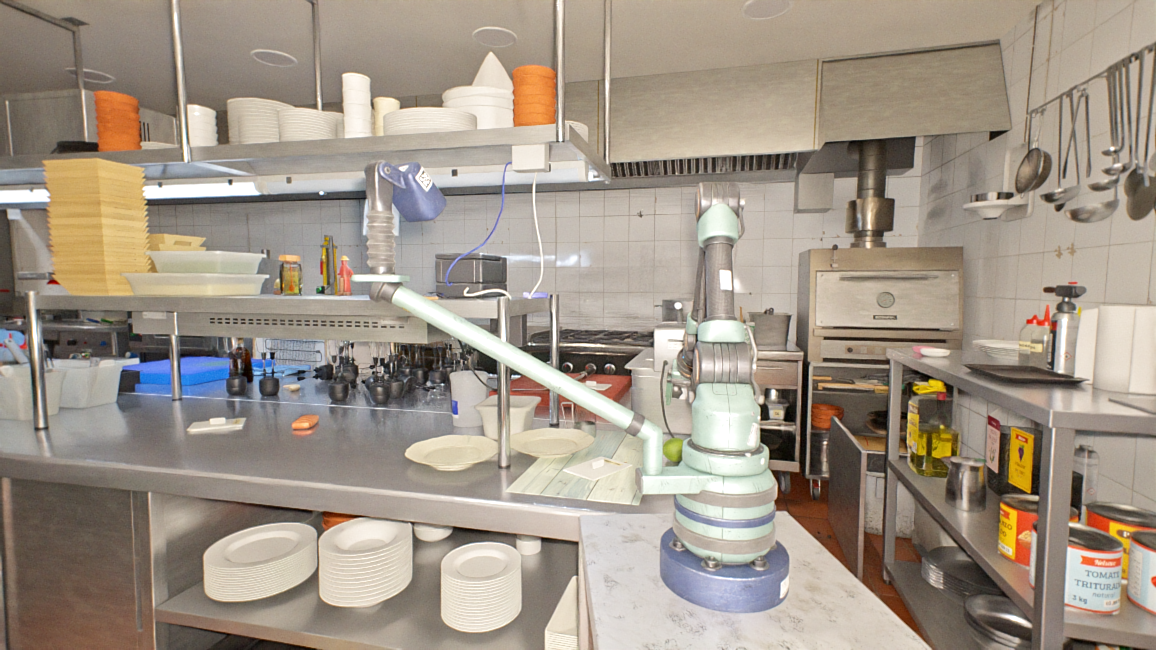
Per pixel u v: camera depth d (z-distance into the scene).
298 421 1.756
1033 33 2.564
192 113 2.089
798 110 3.117
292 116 1.729
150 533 1.448
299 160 1.918
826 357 3.248
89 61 3.229
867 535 2.890
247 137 1.912
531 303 1.604
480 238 4.750
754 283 4.223
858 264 3.222
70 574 1.560
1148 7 1.891
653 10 2.541
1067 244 2.256
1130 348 1.405
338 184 1.945
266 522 1.855
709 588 0.713
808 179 3.847
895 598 2.321
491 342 0.713
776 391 3.622
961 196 3.243
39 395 1.748
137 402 2.146
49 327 4.932
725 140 3.224
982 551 1.570
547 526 1.142
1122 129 1.931
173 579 1.552
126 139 1.960
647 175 4.213
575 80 3.400
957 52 2.897
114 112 1.935
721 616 0.701
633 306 4.466
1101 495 2.034
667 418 1.704
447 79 3.399
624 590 0.758
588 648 0.982
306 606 1.458
